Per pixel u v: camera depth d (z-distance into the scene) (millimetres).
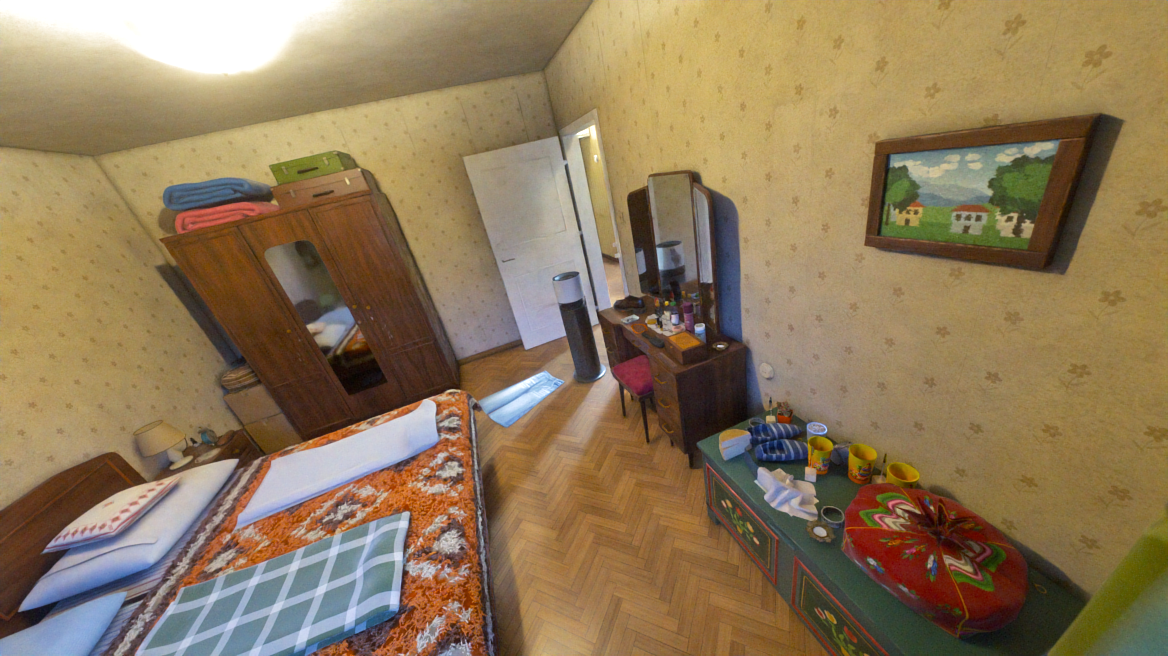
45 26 1254
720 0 1353
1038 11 689
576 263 3971
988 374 962
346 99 2846
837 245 1246
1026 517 984
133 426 2298
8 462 1689
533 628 1562
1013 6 716
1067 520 902
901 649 887
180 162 2812
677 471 2145
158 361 2618
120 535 1679
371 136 3147
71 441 1956
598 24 2217
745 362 1923
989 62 773
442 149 3351
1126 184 662
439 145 3333
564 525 1986
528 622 1588
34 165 2232
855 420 1415
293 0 1478
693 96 1660
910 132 947
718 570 1608
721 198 1713
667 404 2023
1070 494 881
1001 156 788
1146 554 196
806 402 1634
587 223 3881
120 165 2709
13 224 2024
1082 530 880
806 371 1572
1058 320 805
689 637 1413
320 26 1722
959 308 975
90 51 1457
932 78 870
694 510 1896
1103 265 719
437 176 3416
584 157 6478
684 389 1850
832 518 1211
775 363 1742
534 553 1876
